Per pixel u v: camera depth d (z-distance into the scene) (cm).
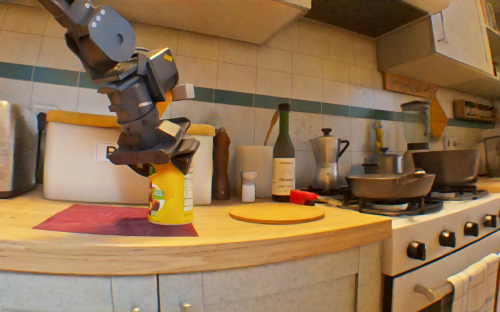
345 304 47.5
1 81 67.1
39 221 33.0
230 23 95.4
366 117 136.0
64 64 78.3
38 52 74.3
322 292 45.8
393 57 137.6
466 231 64.2
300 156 115.1
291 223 49.3
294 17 91.5
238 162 87.2
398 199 74.5
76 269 26.8
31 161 55.5
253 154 86.1
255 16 90.8
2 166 41.4
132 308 27.7
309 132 119.0
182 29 98.9
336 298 46.9
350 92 133.7
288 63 119.8
